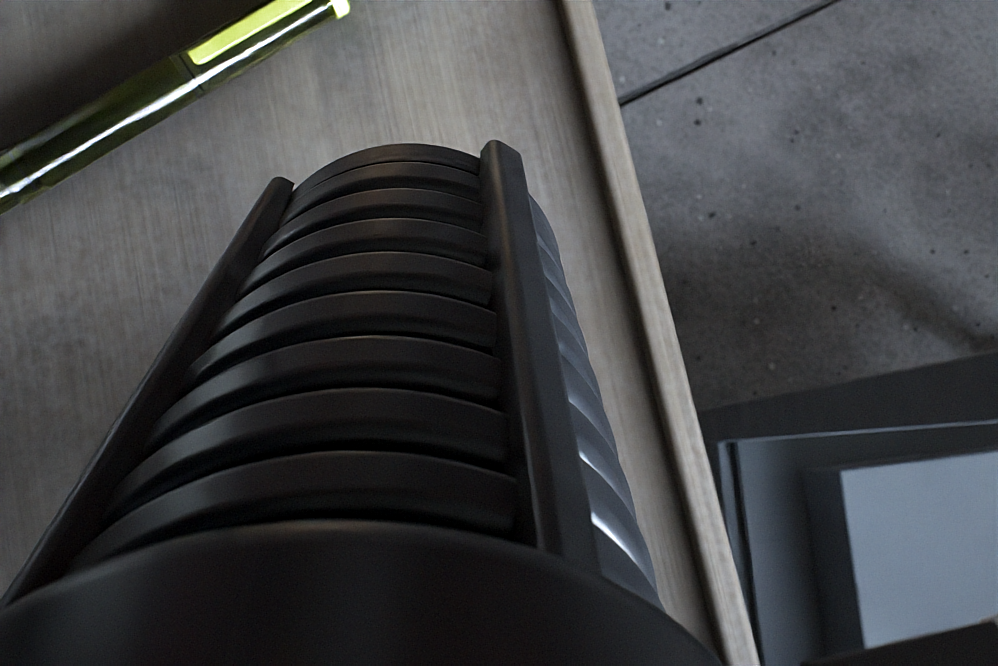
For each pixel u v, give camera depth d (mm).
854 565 903
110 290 285
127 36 300
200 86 290
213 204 293
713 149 1229
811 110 1258
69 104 293
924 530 918
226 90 301
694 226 1206
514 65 315
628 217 301
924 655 58
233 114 300
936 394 567
